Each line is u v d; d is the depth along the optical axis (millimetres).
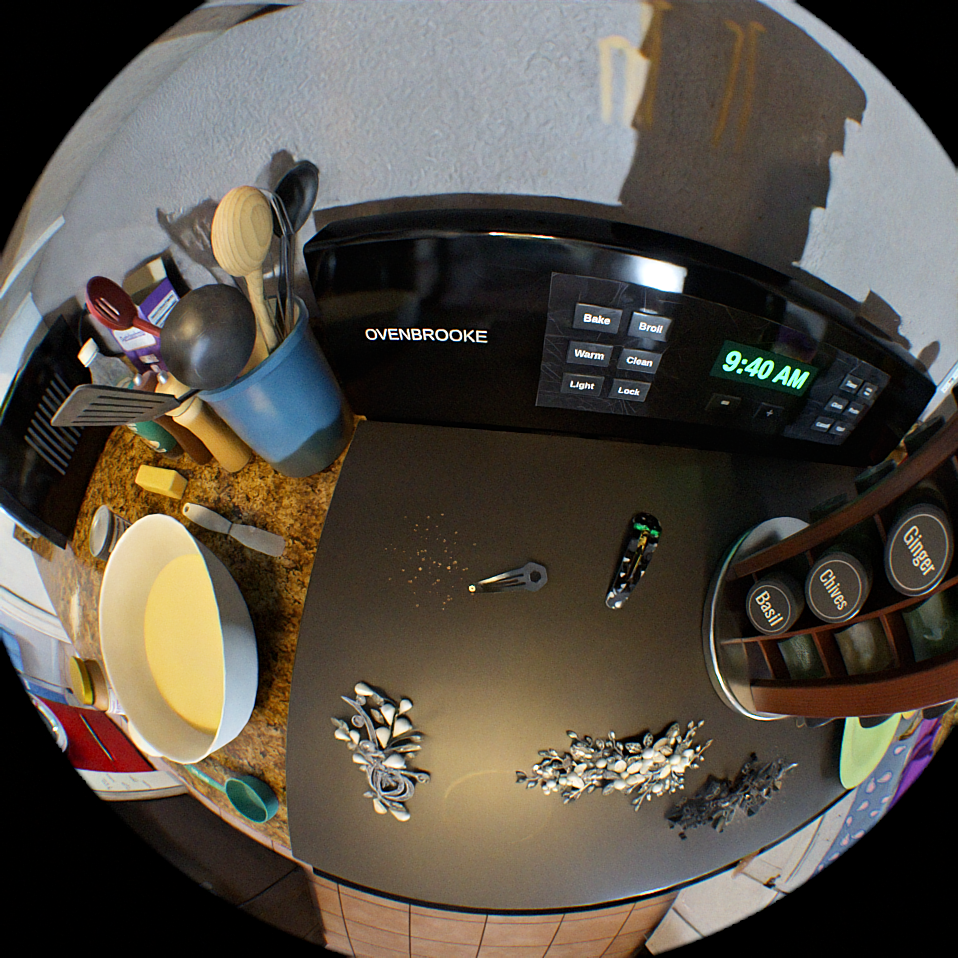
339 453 344
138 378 213
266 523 303
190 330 132
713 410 258
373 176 199
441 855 105
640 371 242
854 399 211
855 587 86
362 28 75
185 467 335
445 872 92
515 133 168
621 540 253
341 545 248
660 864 80
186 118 84
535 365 252
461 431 308
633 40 82
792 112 78
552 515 266
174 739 100
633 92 122
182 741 106
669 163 166
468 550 250
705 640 199
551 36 92
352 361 262
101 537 172
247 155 154
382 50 99
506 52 108
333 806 123
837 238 153
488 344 241
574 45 96
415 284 206
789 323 181
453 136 172
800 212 154
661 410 270
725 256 181
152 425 277
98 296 101
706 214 194
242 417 229
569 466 290
